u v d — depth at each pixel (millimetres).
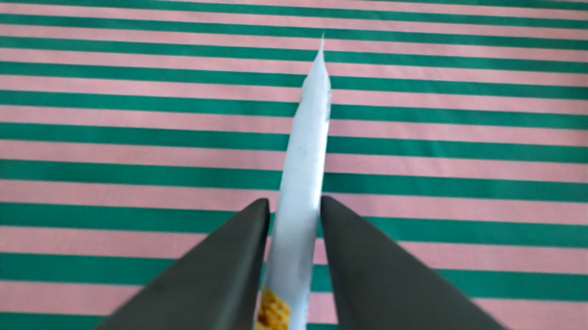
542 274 126
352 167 148
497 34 202
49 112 159
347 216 77
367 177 146
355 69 182
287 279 74
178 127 157
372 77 179
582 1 224
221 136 155
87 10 202
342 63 184
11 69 174
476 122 164
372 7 213
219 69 178
